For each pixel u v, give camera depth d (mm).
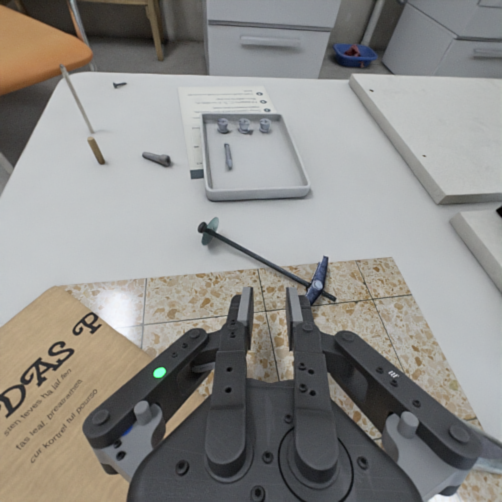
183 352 114
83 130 313
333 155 331
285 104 392
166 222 248
